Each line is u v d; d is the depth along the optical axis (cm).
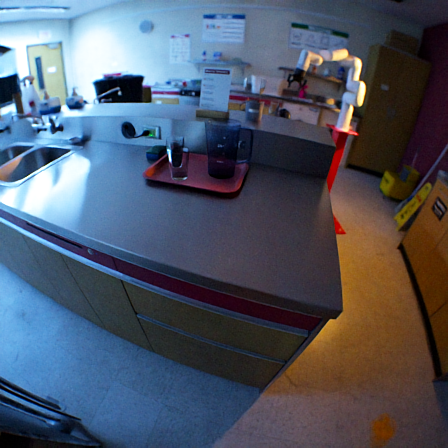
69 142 112.6
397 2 168.8
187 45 347.3
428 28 194.3
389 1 176.0
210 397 99.8
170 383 103.6
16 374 86.7
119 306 81.0
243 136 90.9
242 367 82.4
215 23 311.8
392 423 82.3
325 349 122.4
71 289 91.4
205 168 87.8
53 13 269.2
